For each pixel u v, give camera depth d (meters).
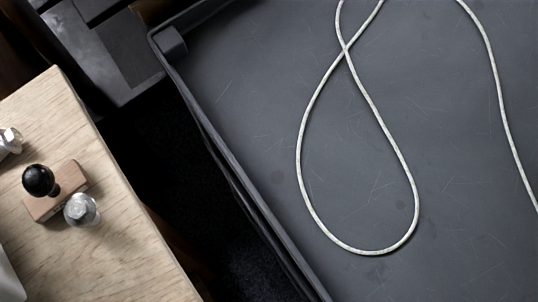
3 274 0.518
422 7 0.669
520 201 0.605
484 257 0.592
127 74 1.129
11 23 1.228
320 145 0.633
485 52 0.651
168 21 0.649
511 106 0.633
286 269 1.278
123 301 0.542
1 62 1.045
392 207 0.612
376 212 0.611
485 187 0.611
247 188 0.596
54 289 0.548
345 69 0.654
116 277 0.548
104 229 0.561
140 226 0.560
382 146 0.629
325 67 0.656
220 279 1.415
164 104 1.540
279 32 0.671
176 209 1.466
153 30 0.647
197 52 0.670
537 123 0.626
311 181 0.624
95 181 0.574
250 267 1.418
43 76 0.608
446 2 0.670
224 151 0.606
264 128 0.642
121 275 0.549
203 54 0.669
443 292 0.586
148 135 1.521
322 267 0.600
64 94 0.601
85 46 1.152
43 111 0.597
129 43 1.147
